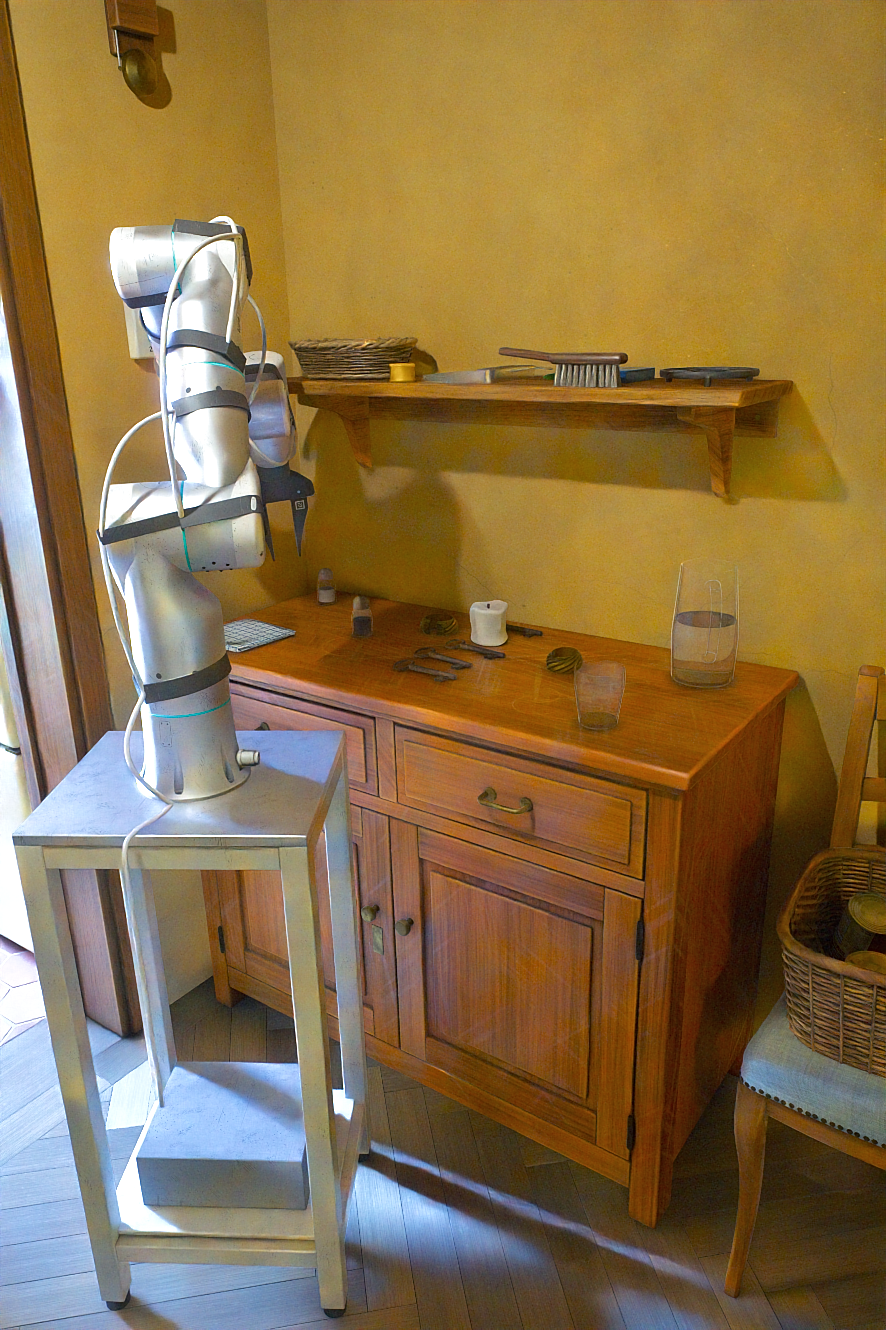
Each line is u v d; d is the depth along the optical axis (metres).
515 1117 1.816
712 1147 1.857
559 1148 1.772
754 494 1.721
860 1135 1.354
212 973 2.381
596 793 1.493
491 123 1.803
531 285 1.849
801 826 1.849
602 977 1.597
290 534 2.333
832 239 1.536
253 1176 1.554
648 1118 1.627
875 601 1.655
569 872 1.576
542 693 1.678
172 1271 1.644
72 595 1.867
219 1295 1.602
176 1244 1.535
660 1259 1.642
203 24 1.896
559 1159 1.840
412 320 2.023
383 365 1.899
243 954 2.171
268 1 2.002
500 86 1.773
